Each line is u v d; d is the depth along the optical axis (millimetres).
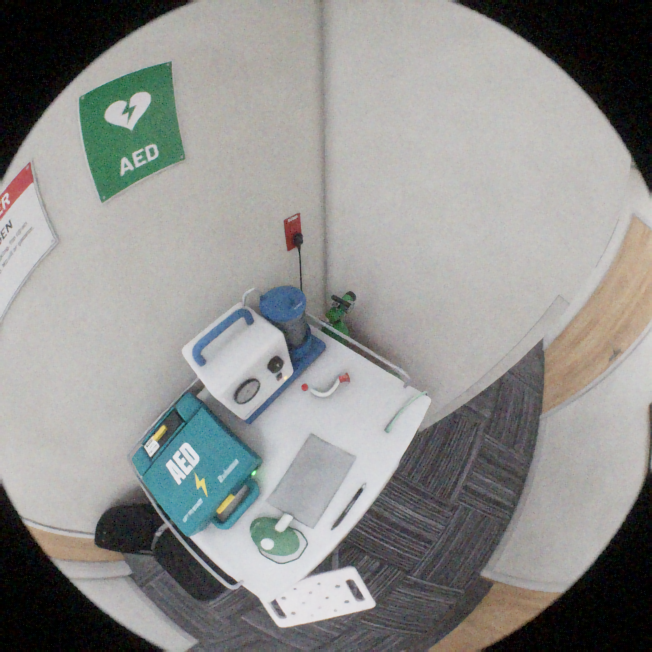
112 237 241
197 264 439
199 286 475
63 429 217
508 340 553
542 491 703
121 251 270
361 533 973
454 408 960
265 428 503
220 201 398
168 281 395
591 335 878
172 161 253
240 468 369
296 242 651
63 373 218
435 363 866
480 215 403
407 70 216
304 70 275
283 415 525
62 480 180
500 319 537
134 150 178
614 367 485
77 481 238
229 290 564
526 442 1174
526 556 359
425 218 514
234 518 336
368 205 599
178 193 308
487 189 345
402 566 778
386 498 1113
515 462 1097
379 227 632
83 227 178
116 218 229
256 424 509
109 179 173
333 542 332
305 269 810
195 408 444
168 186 282
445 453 1259
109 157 147
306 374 595
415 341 867
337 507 386
